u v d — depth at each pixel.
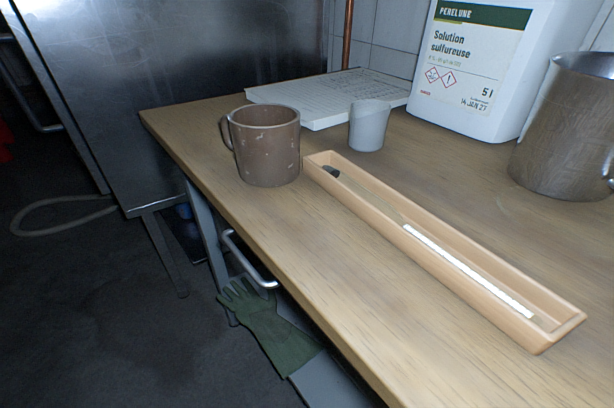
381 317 0.272
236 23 0.751
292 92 0.650
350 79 0.718
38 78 0.631
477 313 0.275
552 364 0.241
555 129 0.361
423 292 0.292
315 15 0.836
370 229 0.359
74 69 0.647
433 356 0.245
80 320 1.192
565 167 0.372
